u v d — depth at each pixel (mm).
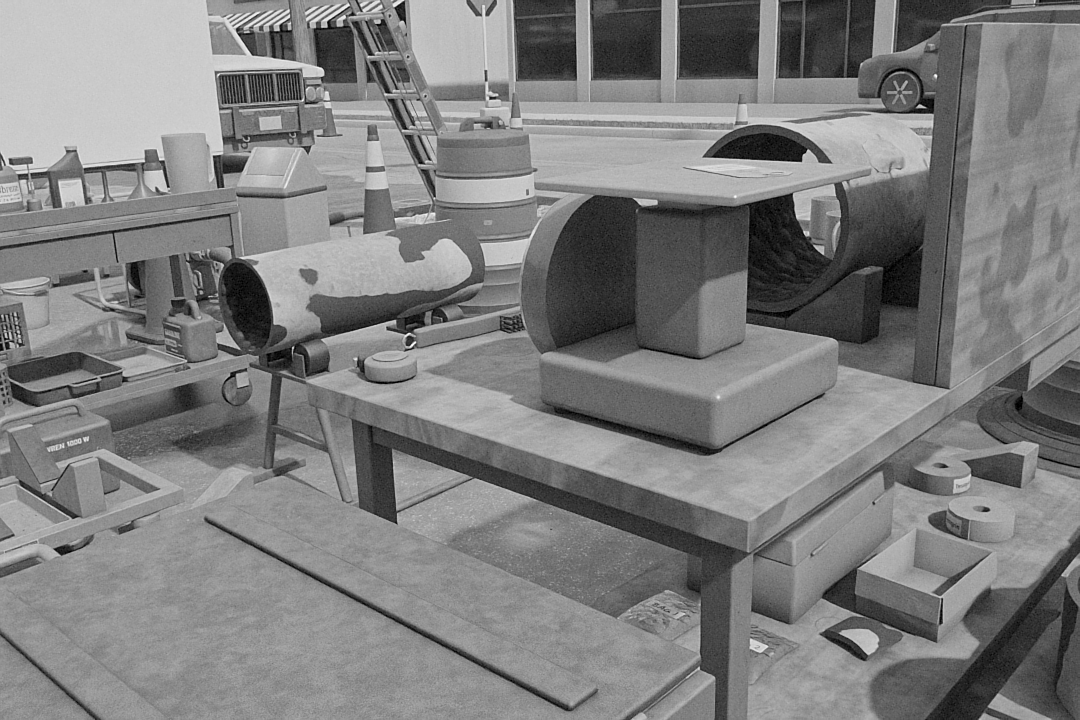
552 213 1243
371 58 7289
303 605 1047
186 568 1132
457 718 860
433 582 1086
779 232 1797
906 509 2272
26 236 3242
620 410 1145
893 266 1709
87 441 3093
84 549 1185
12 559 1168
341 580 1075
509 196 5000
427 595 1060
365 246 3064
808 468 1046
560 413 1228
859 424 1165
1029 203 1379
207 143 3833
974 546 1907
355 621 1014
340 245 3028
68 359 3870
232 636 994
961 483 2329
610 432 1163
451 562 1128
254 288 3023
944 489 2332
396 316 3184
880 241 1538
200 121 6034
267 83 12718
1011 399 3632
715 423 1063
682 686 925
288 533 1188
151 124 5816
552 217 1238
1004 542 2108
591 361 1176
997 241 1309
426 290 3192
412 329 3438
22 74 5263
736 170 1156
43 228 3279
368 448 1394
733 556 1010
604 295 1300
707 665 1065
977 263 1268
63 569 1138
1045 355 1867
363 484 1423
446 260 3235
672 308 1175
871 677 1668
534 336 1260
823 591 1911
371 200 6353
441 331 1543
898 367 1369
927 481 2346
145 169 4838
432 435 1226
